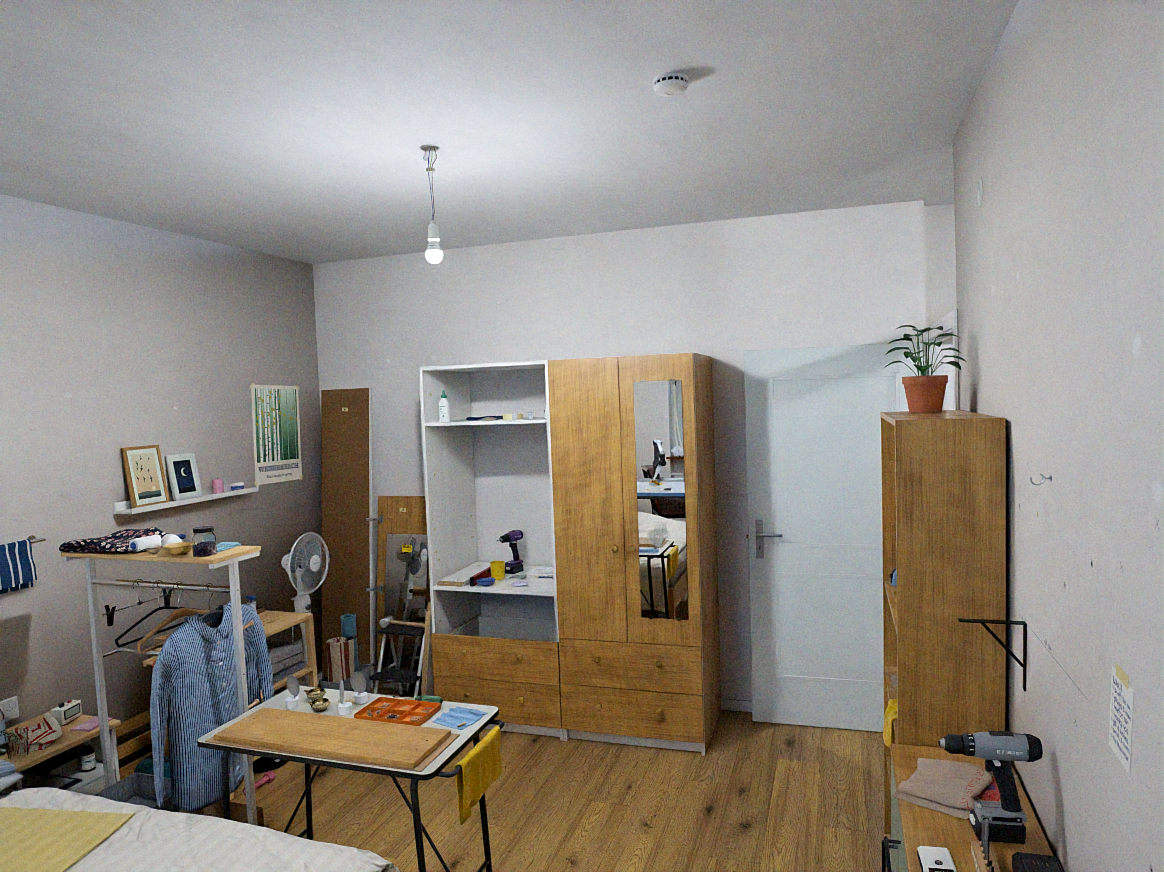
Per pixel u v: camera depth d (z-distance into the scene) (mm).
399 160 2949
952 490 2135
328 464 5052
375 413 4973
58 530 3334
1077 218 1466
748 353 4073
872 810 3255
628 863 2959
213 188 3204
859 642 3988
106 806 2382
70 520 3390
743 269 4195
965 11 1897
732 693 4360
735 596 4321
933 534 2157
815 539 4025
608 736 4013
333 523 5028
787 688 4118
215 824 2279
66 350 3387
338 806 3458
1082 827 1485
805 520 4035
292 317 4853
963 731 2163
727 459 4287
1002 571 2107
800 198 3782
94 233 3527
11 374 3148
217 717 2759
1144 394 1167
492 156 2949
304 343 4961
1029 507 1894
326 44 1960
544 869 2941
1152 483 1143
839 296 4049
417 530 4863
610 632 3916
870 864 2881
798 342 4129
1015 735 1708
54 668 3297
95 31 1821
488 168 3102
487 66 2139
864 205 3971
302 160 2894
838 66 2217
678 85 2240
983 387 2455
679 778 3609
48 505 3293
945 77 2316
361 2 1759
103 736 2999
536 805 3416
